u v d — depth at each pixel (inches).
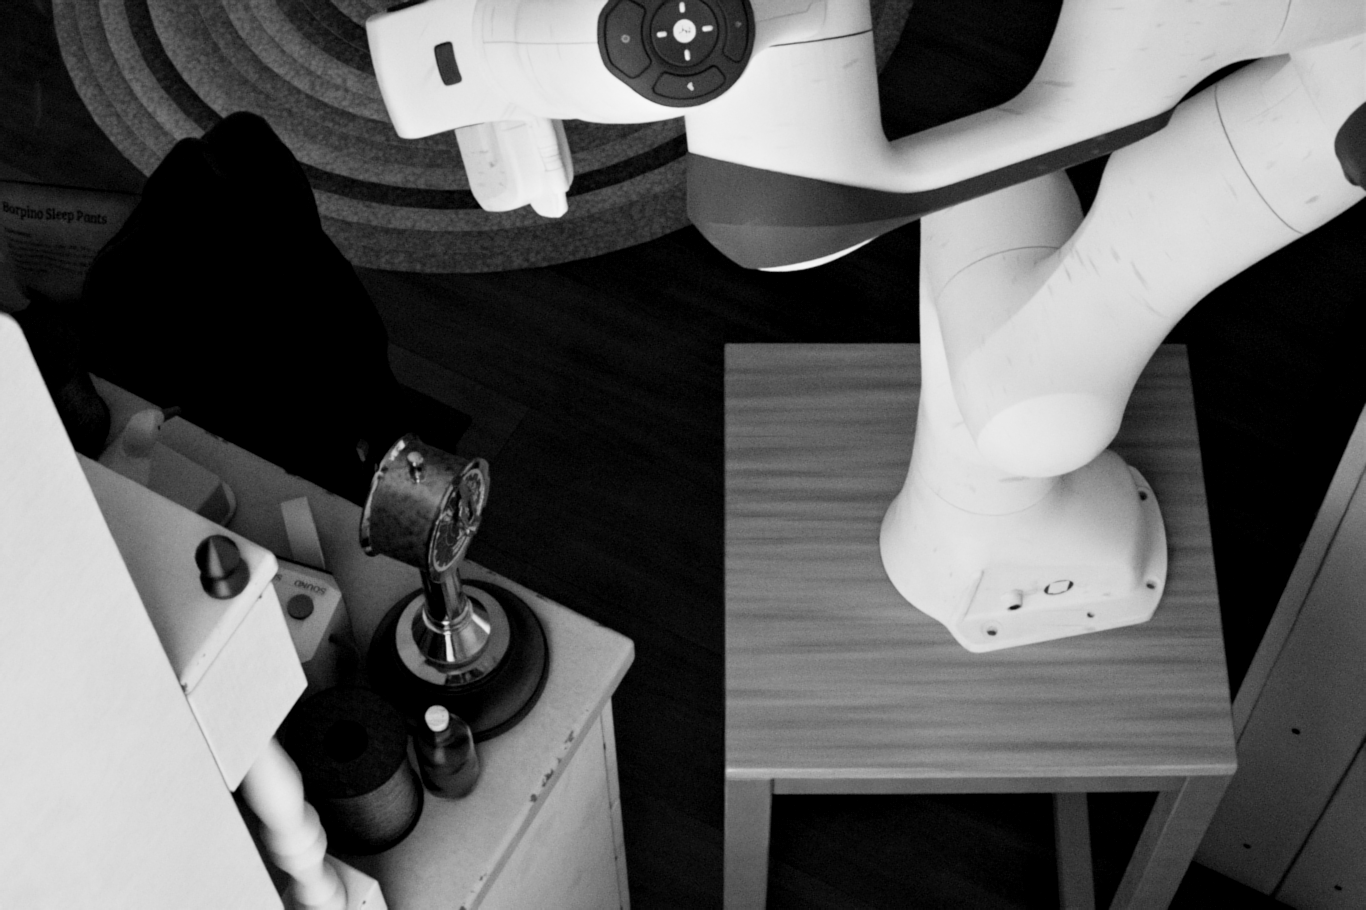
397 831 60.62
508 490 108.46
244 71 122.35
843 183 43.20
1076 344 55.93
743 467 72.33
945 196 44.47
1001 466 57.73
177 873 44.98
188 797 43.95
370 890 56.74
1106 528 67.33
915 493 66.76
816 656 68.82
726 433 73.00
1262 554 106.09
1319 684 81.72
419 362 112.34
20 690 36.07
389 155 119.05
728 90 40.48
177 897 45.48
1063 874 92.33
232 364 76.84
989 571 66.66
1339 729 83.45
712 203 43.62
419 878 60.44
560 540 107.01
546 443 109.80
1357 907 93.83
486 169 48.77
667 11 39.68
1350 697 81.34
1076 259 55.85
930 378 62.77
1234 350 112.13
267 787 49.12
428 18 43.68
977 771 66.92
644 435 109.97
